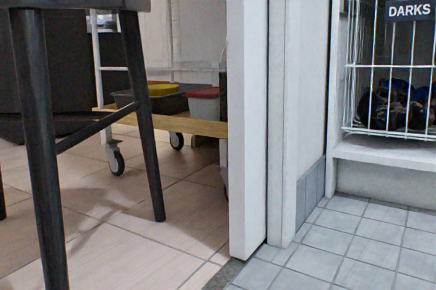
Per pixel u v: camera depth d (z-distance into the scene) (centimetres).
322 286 65.2
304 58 80.7
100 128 63.3
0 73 168.7
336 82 96.0
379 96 104.2
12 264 75.2
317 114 93.4
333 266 70.9
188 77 151.5
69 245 81.7
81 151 156.3
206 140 162.6
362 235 81.8
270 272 69.7
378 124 96.1
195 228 87.4
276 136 73.9
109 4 57.9
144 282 68.1
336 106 98.3
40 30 48.5
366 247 77.0
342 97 103.7
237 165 69.1
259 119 72.0
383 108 94.3
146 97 81.6
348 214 91.8
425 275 67.3
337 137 102.4
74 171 131.1
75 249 80.0
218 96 99.1
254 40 67.1
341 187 105.1
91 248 80.2
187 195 106.8
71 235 86.2
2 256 78.3
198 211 96.3
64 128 181.7
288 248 77.6
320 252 75.8
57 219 48.8
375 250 75.8
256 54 68.4
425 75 135.4
